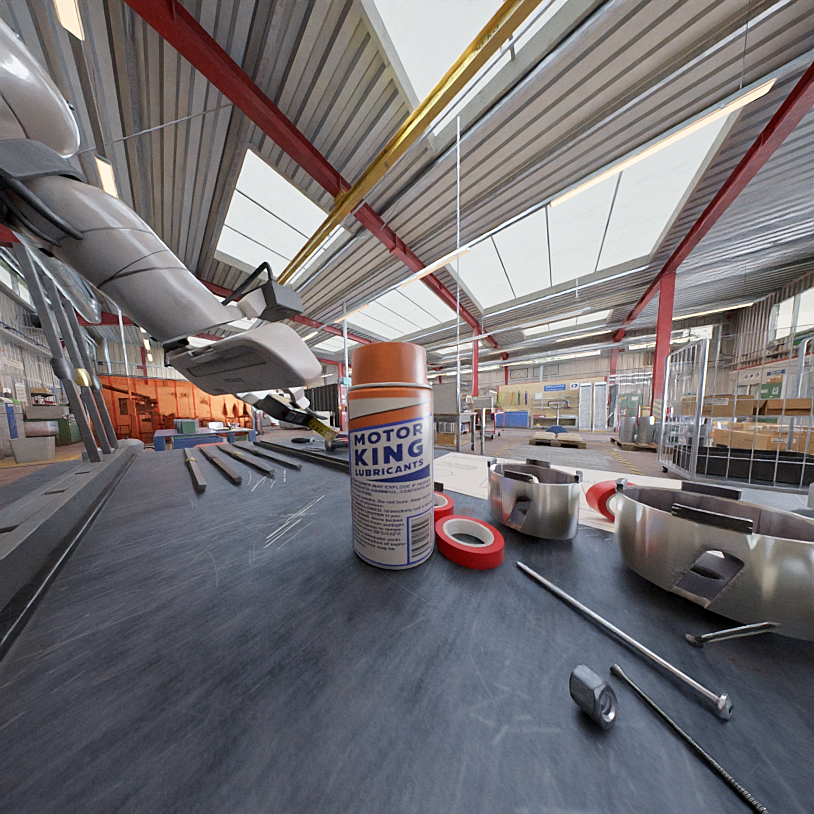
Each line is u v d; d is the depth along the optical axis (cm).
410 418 15.5
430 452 17.2
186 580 15.7
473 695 9.1
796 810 6.4
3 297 447.3
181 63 225.1
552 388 707.5
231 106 254.9
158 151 299.8
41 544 16.8
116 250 13.5
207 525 23.4
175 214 394.4
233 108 258.0
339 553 18.4
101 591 14.8
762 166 299.8
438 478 38.2
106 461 40.2
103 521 24.7
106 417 54.9
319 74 232.0
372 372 15.9
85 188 12.3
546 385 717.8
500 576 15.6
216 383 25.0
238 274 566.7
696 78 241.1
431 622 12.3
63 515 20.6
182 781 7.1
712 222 389.7
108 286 14.5
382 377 15.6
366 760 7.4
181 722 8.4
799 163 327.6
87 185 12.5
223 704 8.9
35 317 503.1
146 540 20.8
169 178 331.3
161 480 39.9
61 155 13.3
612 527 21.6
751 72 235.3
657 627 11.8
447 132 289.8
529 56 225.1
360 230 430.3
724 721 8.2
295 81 236.5
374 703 8.9
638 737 7.9
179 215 396.4
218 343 17.3
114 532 22.3
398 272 564.0
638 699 8.9
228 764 7.4
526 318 861.9
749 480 151.0
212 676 9.9
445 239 460.4
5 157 10.1
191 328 17.2
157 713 8.7
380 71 231.5
